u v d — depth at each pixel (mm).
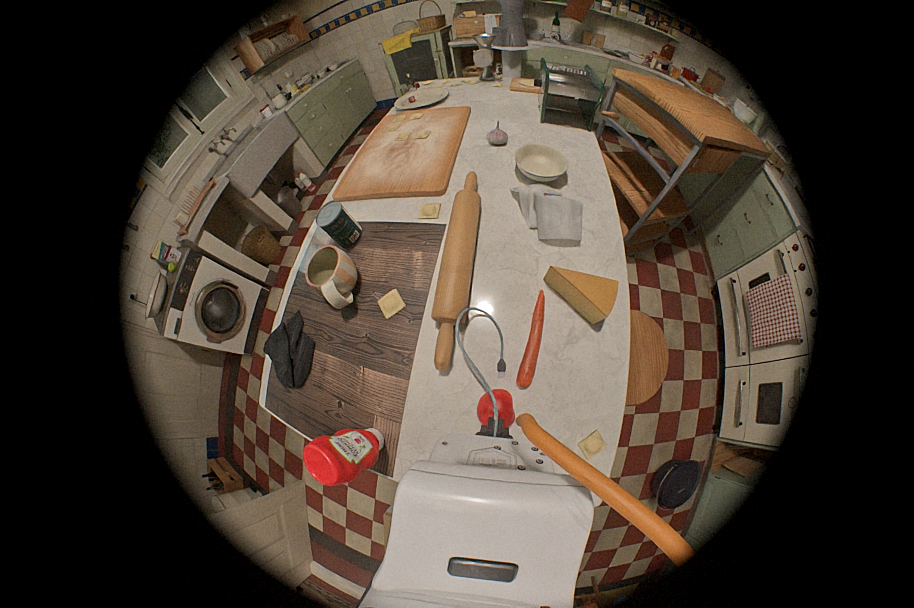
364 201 517
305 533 701
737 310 731
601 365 331
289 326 416
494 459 140
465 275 364
